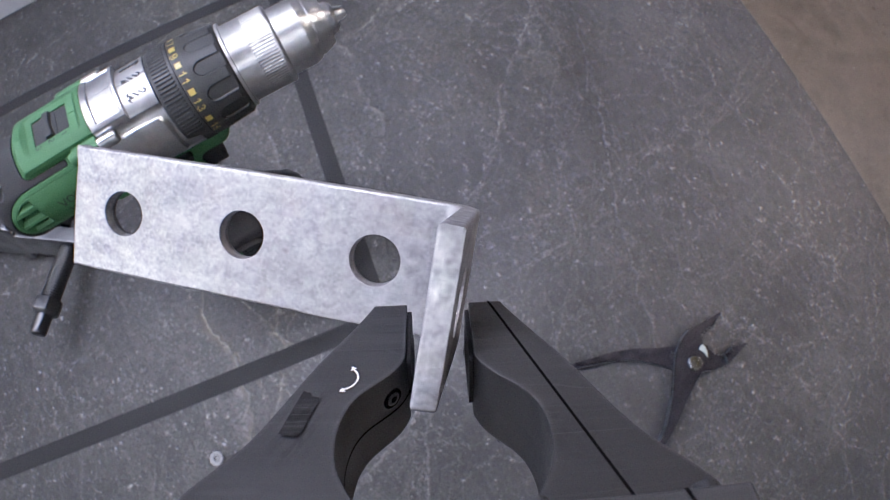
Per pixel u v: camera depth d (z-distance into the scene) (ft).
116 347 1.520
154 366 1.493
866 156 4.126
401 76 1.699
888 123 4.194
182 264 0.580
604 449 0.332
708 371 1.354
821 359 1.331
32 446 1.453
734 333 1.376
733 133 1.542
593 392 0.374
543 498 0.282
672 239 1.466
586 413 0.358
